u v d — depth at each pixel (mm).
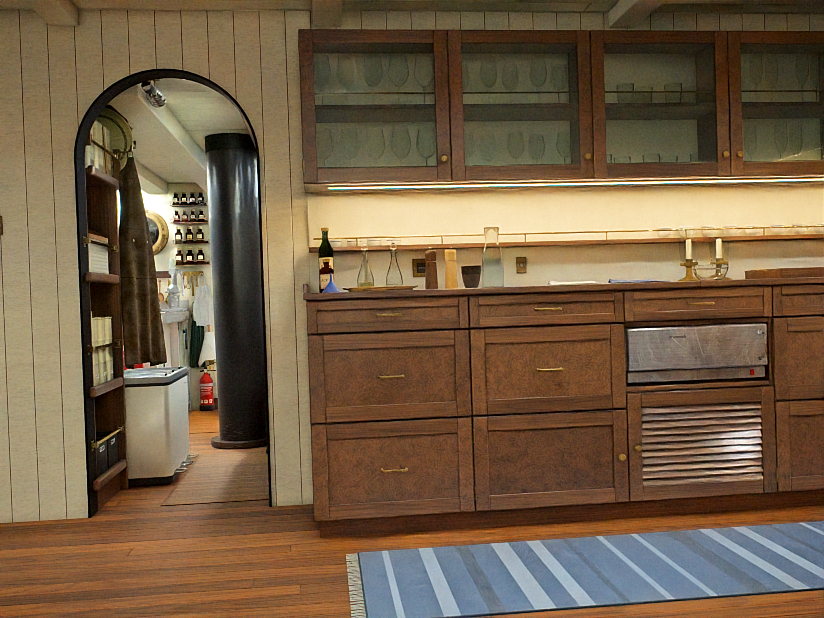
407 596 2373
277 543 2953
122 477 3893
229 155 4879
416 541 2921
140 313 3923
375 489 2954
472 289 2968
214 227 4922
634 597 2308
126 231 3905
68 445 3386
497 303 2990
